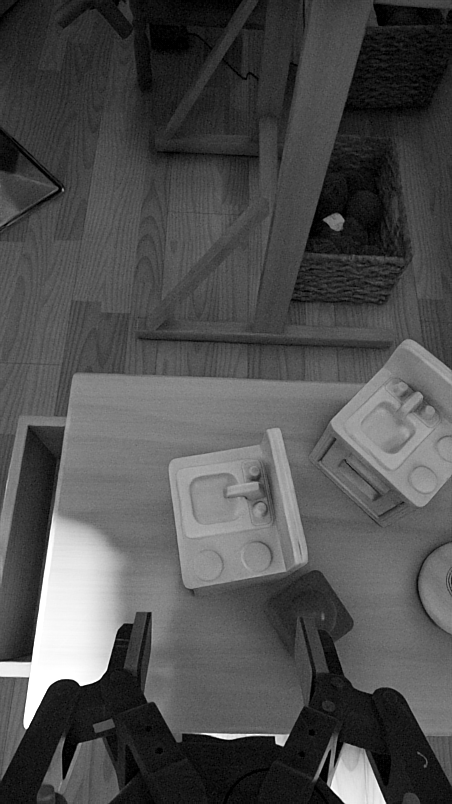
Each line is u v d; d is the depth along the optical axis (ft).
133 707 0.608
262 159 3.932
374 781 2.806
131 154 4.426
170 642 1.311
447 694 1.294
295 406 1.569
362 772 2.819
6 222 4.088
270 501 1.141
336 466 1.408
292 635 1.213
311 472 1.494
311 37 1.813
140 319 3.654
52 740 0.560
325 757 0.553
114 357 3.697
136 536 1.405
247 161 4.454
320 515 1.449
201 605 1.347
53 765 0.545
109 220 4.152
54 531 1.402
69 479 1.456
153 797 0.503
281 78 3.821
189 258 4.047
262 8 4.288
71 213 4.162
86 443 1.497
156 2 4.258
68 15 1.636
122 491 1.450
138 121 4.576
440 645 1.336
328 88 1.986
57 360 3.669
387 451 1.232
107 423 1.523
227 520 1.152
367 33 4.102
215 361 3.721
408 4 1.782
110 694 0.624
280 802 0.482
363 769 2.825
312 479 1.487
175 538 1.408
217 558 1.087
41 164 4.315
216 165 4.421
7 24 4.993
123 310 3.845
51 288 3.889
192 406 1.555
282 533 1.077
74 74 4.768
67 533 1.400
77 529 1.405
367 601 1.369
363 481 1.402
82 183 4.283
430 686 1.299
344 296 3.883
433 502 1.477
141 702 0.615
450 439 1.210
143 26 4.223
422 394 1.243
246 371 3.702
